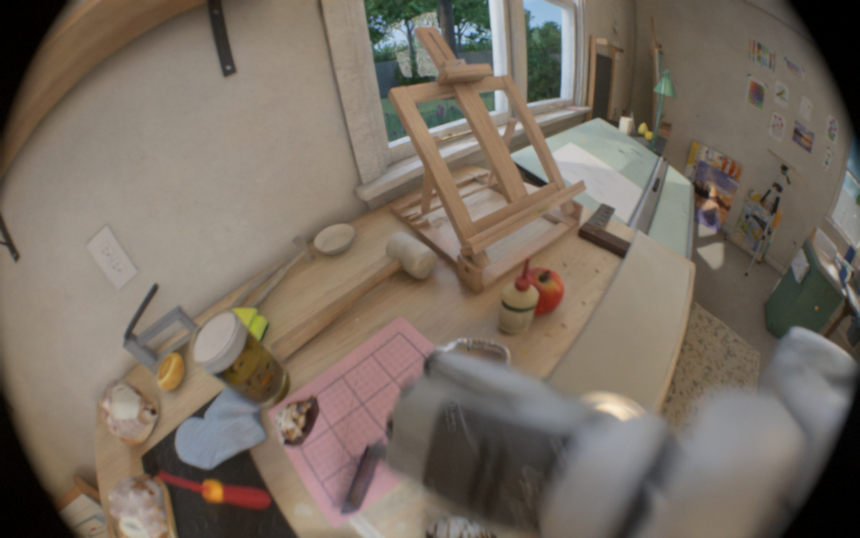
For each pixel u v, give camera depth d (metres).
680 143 1.680
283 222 0.497
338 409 0.285
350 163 0.540
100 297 0.239
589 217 0.514
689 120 1.472
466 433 0.059
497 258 0.454
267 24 0.276
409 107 0.357
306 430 0.246
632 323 0.309
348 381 0.314
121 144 0.199
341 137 0.495
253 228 0.456
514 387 0.065
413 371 0.317
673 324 0.293
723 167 1.362
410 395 0.078
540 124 0.882
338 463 0.235
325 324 0.366
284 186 0.464
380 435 0.259
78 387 0.182
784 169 0.640
